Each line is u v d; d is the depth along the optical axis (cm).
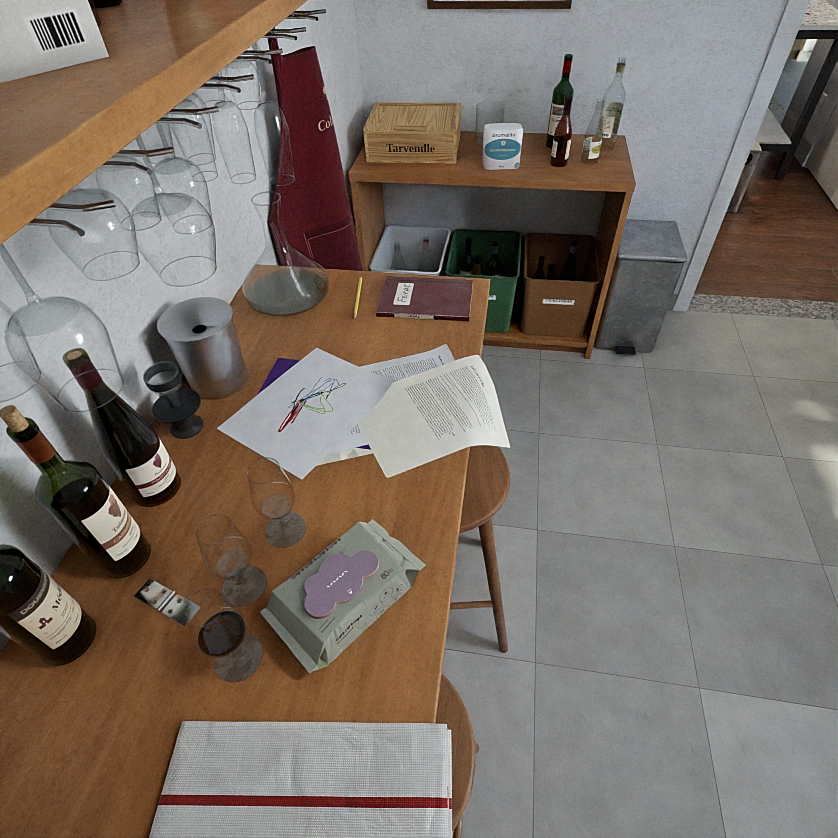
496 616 153.0
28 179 39.4
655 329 244.7
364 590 75.0
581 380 243.8
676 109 213.8
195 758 67.2
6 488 76.2
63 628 72.3
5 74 51.3
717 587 177.7
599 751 147.9
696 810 138.9
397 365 115.4
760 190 356.8
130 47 58.5
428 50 212.5
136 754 68.6
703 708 154.3
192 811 63.7
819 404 229.9
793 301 277.4
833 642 165.3
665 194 236.8
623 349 250.2
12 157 39.8
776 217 333.3
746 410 228.9
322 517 90.9
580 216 247.9
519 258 240.8
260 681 73.8
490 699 157.2
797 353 251.4
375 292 133.6
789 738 148.9
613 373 246.2
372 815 62.9
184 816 63.4
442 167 207.9
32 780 67.1
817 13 321.4
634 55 203.6
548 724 152.6
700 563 183.5
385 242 260.8
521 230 256.9
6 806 65.5
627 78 209.0
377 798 64.0
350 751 67.2
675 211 241.3
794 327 263.8
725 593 176.3
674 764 145.5
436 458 98.4
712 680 159.1
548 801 140.9
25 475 79.1
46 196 41.0
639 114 216.9
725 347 255.7
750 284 288.3
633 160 229.1
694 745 148.3
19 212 38.9
